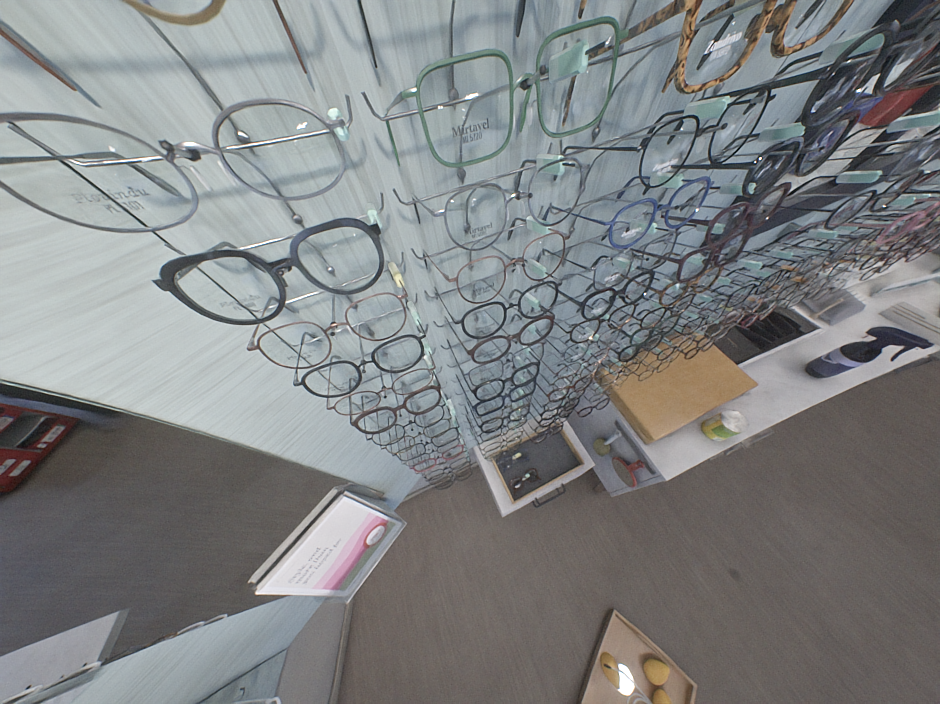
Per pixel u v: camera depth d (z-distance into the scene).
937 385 1.911
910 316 1.203
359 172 0.291
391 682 1.322
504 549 1.533
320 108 0.248
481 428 0.664
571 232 0.474
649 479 1.063
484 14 0.249
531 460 1.263
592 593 1.435
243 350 0.373
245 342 0.370
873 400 1.872
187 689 0.664
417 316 0.351
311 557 0.707
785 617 1.395
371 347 0.493
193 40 0.207
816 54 0.370
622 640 1.347
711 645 1.349
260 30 0.212
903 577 1.472
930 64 0.780
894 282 1.336
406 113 0.233
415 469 0.697
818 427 1.798
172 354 0.320
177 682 0.625
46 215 0.232
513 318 0.564
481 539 1.559
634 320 0.904
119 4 0.194
